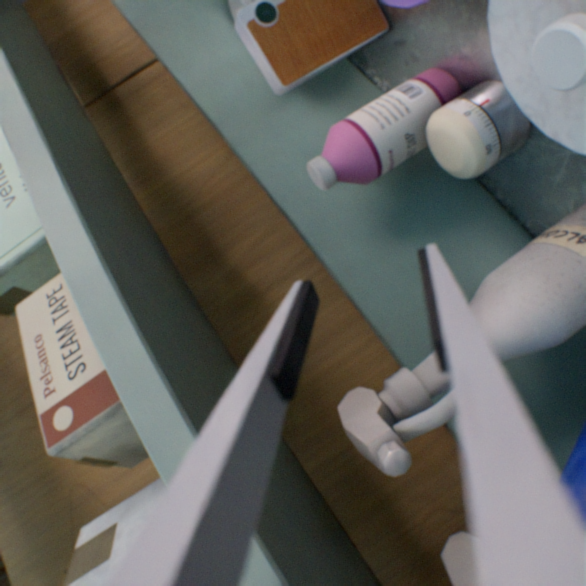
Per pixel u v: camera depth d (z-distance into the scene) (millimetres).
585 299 233
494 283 269
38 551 410
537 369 334
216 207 499
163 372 187
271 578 153
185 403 188
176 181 520
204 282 472
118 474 422
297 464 342
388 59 395
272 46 338
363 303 374
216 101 471
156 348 200
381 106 329
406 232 388
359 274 383
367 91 443
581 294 233
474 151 283
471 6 268
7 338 492
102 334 195
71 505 420
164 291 301
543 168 305
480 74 302
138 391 184
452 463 378
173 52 509
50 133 264
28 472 437
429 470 380
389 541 367
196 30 516
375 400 264
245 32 336
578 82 127
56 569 402
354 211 402
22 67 309
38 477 434
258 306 454
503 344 247
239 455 52
